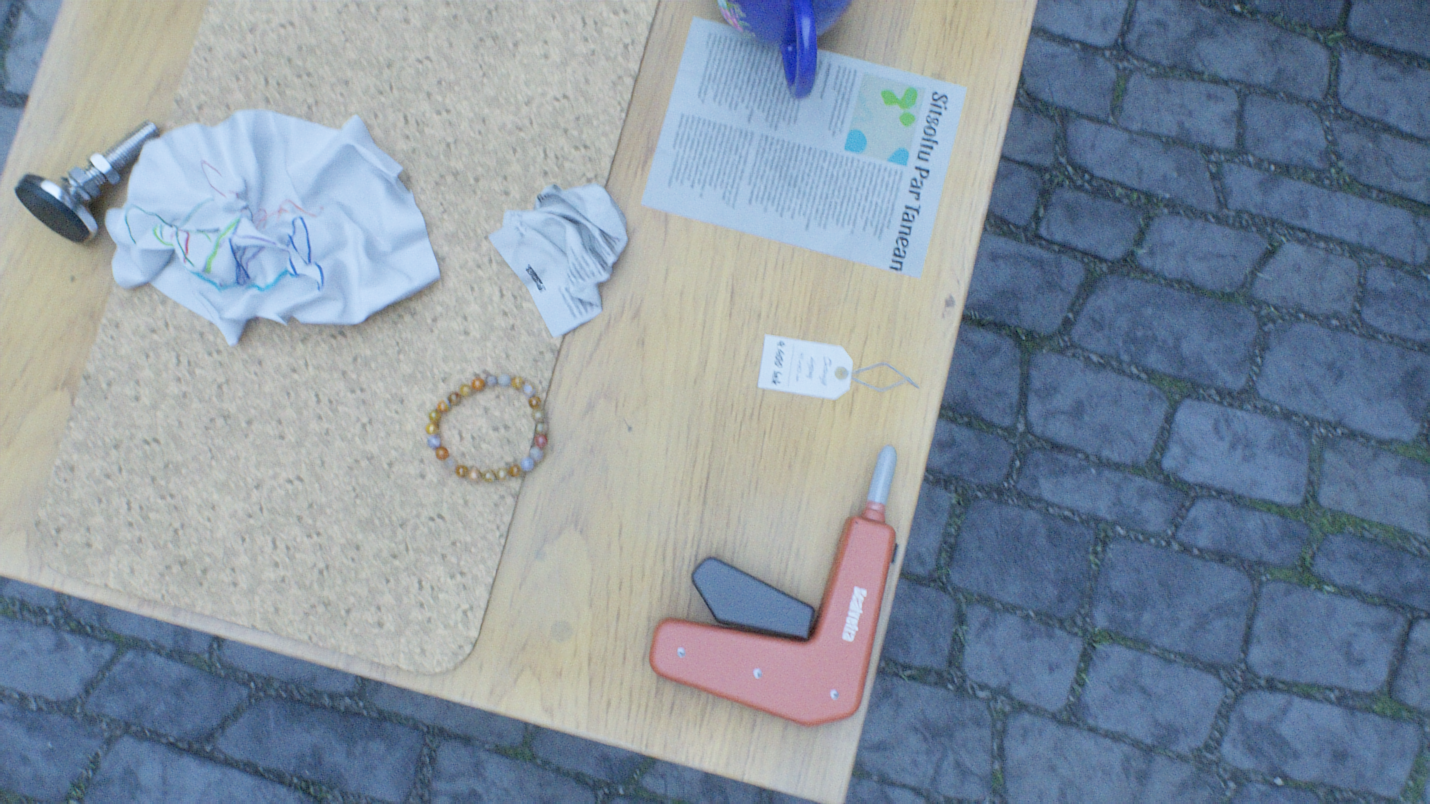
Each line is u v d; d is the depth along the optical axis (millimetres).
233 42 714
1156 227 1473
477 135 708
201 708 1396
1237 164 1486
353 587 675
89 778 1388
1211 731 1403
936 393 695
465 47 714
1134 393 1448
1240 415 1445
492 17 717
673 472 688
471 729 1395
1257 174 1483
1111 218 1474
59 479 681
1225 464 1437
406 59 713
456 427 686
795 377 695
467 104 710
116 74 715
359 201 701
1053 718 1403
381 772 1389
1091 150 1484
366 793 1386
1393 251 1472
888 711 1401
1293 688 1412
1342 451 1443
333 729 1394
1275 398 1450
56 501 680
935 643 1409
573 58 714
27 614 1411
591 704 672
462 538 679
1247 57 1502
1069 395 1447
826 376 695
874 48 720
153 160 695
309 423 686
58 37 718
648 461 689
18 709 1395
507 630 677
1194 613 1417
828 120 714
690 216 707
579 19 717
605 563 682
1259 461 1438
